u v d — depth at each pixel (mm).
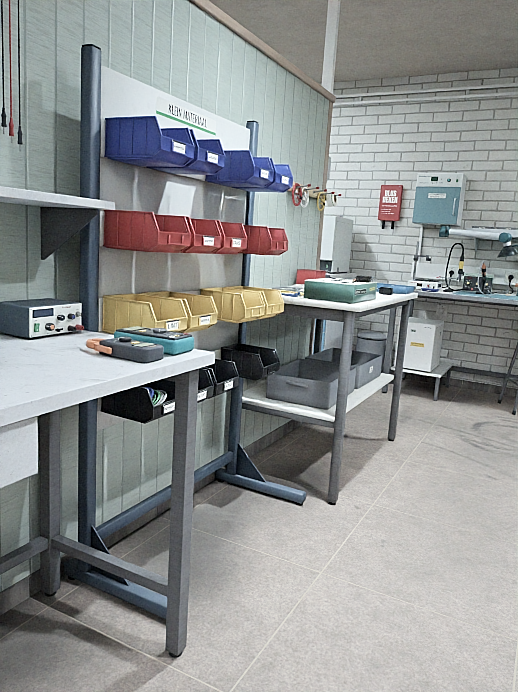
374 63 4241
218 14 2050
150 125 1437
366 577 1844
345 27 3589
